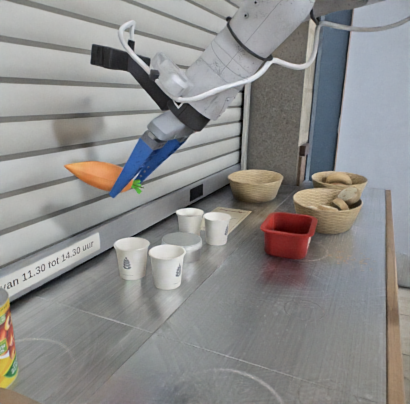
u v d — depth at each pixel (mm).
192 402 419
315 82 1500
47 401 415
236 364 479
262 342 523
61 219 672
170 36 919
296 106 1373
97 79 708
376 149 2431
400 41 2239
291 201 1229
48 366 468
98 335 530
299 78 1346
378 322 577
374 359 495
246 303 620
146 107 866
